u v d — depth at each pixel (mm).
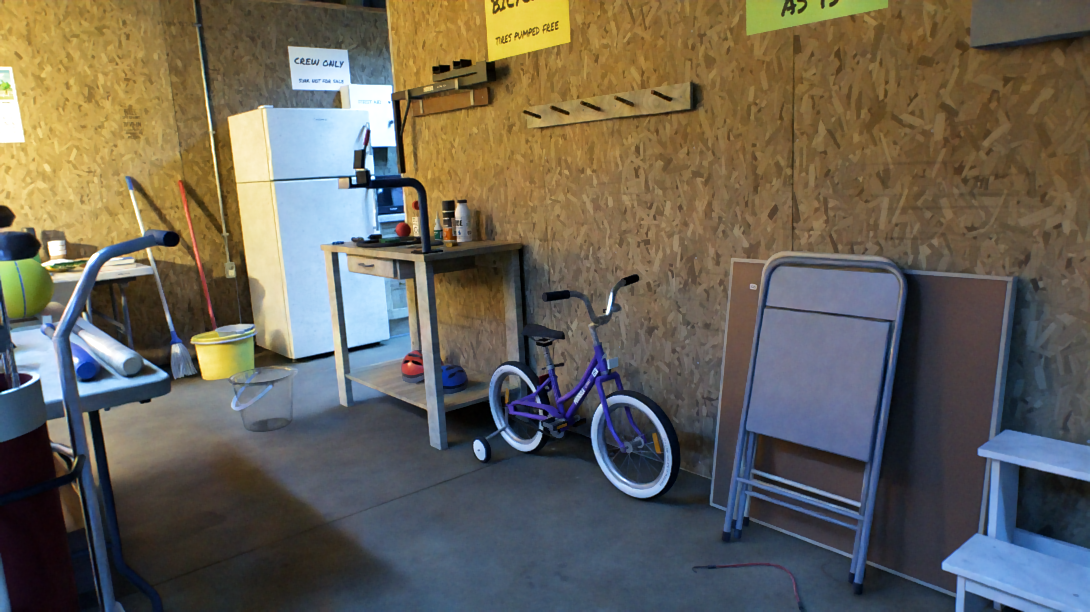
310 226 4933
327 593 2200
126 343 4962
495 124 3491
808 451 2329
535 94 3244
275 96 5418
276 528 2632
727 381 2558
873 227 2198
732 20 2448
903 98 2076
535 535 2481
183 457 3374
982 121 1935
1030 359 1937
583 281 3198
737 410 2527
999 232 1945
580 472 2973
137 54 4830
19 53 4437
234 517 2737
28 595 1186
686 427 2880
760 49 2387
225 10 5142
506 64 3362
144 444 3574
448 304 4054
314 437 3544
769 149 2419
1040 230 1874
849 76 2182
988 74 1907
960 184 1999
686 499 2686
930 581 2051
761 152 2443
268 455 3342
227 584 2280
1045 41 1798
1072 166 1802
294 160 4819
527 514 2636
